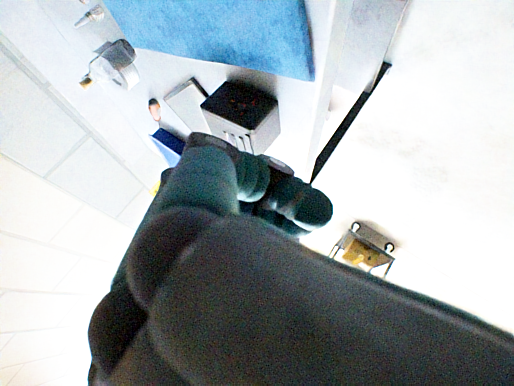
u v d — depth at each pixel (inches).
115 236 45.01
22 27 18.74
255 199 2.79
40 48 20.61
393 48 37.54
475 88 34.04
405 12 32.40
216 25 8.47
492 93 32.99
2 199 25.09
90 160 32.53
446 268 78.60
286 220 3.25
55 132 26.58
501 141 37.22
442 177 51.38
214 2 7.69
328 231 122.15
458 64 33.15
